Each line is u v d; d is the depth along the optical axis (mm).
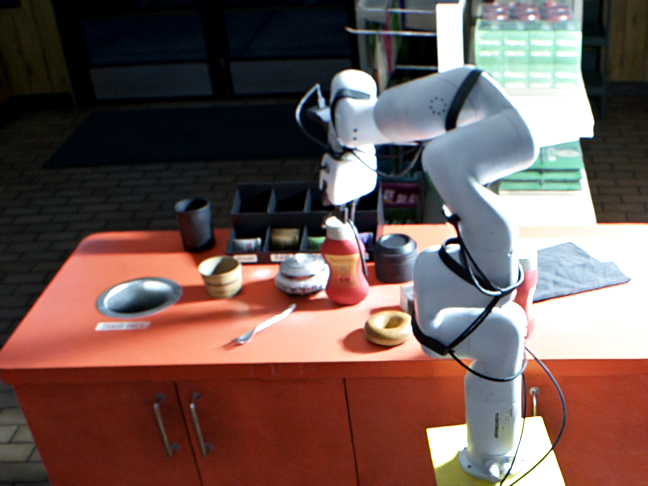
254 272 2059
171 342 1835
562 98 2294
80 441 1912
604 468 2009
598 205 4424
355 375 1808
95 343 1832
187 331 1867
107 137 5132
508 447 1620
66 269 2076
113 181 4654
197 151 4937
